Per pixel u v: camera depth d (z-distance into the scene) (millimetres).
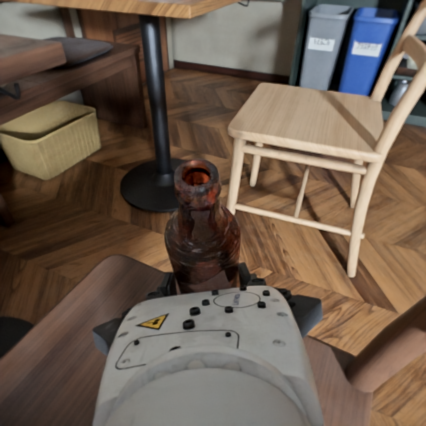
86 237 1143
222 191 1365
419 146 1694
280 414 88
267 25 2240
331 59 1874
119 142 1687
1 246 1104
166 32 2458
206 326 151
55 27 1593
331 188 1391
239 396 88
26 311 912
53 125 1626
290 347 132
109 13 1879
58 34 1619
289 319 157
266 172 1482
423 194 1366
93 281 457
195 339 140
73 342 387
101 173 1459
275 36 2262
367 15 1941
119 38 2006
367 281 1008
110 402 115
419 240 1152
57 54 388
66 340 389
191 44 2544
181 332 149
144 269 475
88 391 345
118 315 416
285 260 1071
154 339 147
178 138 1730
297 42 1853
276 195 1348
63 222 1202
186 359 108
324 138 804
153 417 82
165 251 1096
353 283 1002
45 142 1318
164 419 80
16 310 914
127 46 1530
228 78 2510
